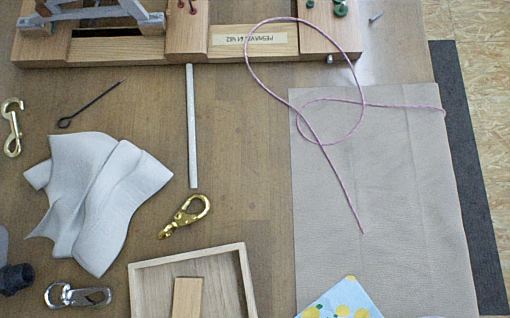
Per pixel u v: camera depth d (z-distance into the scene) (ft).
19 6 1.836
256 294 1.377
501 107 4.662
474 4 5.148
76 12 1.531
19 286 1.344
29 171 1.458
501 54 4.891
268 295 1.375
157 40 1.667
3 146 1.607
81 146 1.366
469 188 4.350
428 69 1.632
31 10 1.721
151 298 1.377
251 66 1.675
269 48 1.628
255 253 1.423
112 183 1.356
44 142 1.604
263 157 1.540
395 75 1.630
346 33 1.614
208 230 1.458
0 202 1.530
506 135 4.547
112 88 1.663
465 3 5.159
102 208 1.326
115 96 1.658
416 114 1.565
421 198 1.456
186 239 1.451
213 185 1.513
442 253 1.389
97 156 1.355
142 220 1.481
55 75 1.705
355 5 1.657
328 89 1.619
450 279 1.357
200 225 1.465
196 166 1.521
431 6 5.168
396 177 1.486
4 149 1.577
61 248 1.374
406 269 1.378
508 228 4.210
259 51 1.626
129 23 1.776
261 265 1.408
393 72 1.635
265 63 1.676
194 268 1.403
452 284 1.352
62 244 1.369
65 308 1.392
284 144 1.553
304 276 1.386
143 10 1.535
